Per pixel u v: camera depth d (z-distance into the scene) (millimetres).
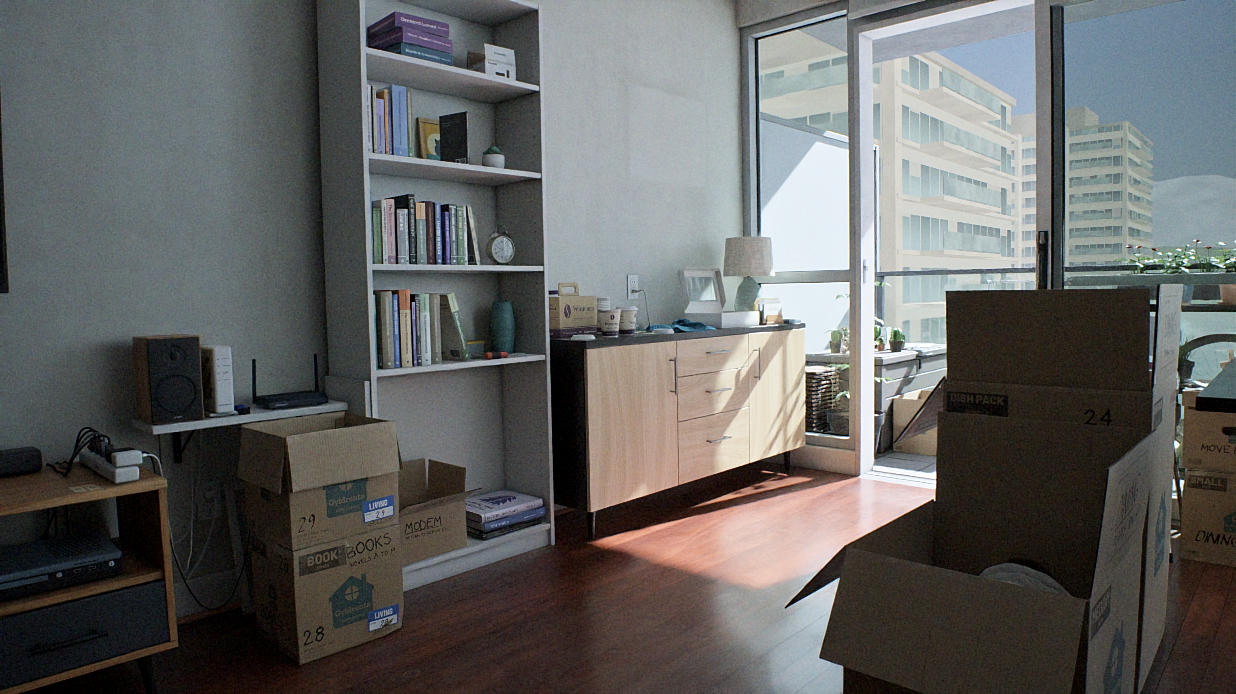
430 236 2563
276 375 2476
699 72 4041
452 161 2744
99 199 2092
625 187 3652
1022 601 1365
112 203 2116
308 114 2524
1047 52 3229
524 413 3010
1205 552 2552
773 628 2180
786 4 4045
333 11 2418
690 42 3979
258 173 2412
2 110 1918
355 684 1895
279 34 2442
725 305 4268
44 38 1978
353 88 2355
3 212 1815
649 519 3265
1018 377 1857
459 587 2535
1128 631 1570
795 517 3245
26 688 1597
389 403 2732
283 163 2470
